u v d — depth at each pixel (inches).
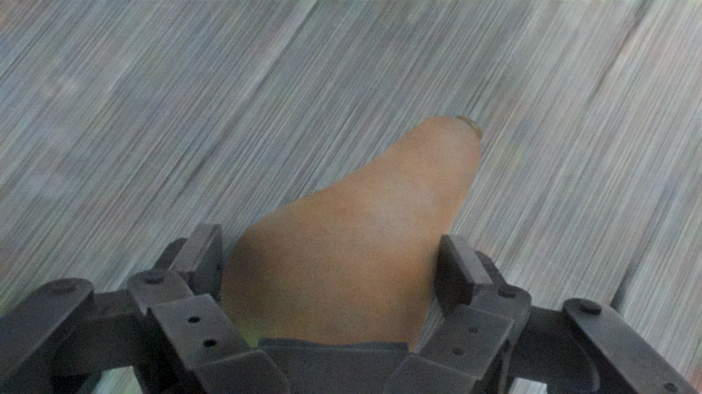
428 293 6.92
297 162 9.14
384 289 6.22
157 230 8.80
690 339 8.77
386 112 9.39
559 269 8.93
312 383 3.93
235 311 6.53
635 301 8.86
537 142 9.39
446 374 3.57
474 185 9.18
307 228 6.38
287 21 9.57
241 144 9.17
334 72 9.51
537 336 5.15
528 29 9.74
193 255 5.83
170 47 9.49
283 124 9.27
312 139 9.24
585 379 5.13
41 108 8.90
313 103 9.38
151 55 9.45
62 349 4.85
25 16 9.24
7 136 8.78
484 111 9.43
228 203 8.94
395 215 6.82
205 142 9.04
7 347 4.05
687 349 8.73
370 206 6.78
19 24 9.20
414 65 9.60
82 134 9.09
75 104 9.04
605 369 4.43
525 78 9.63
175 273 5.33
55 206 8.82
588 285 8.89
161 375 4.40
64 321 4.46
